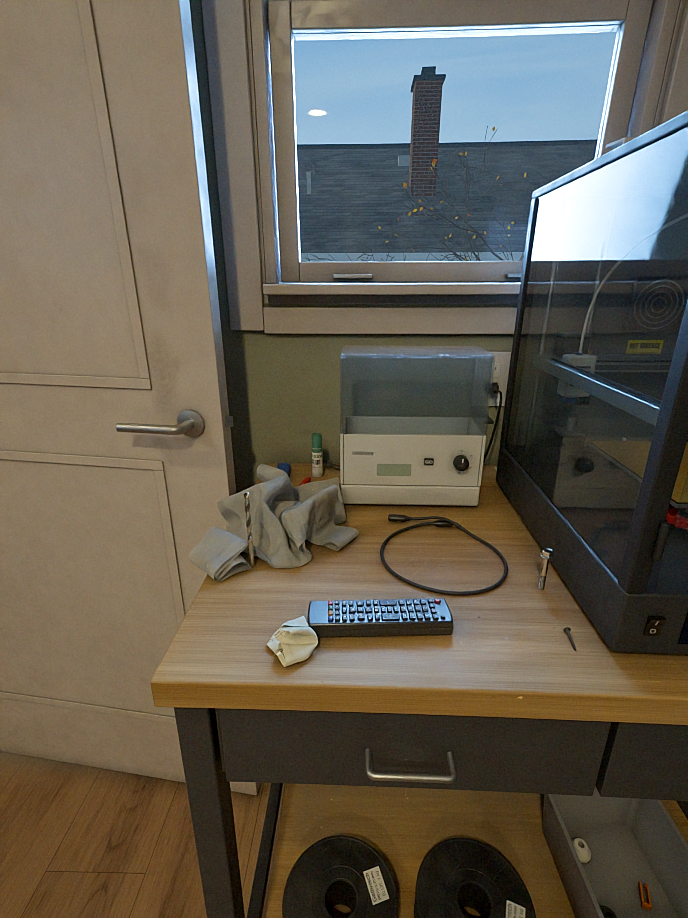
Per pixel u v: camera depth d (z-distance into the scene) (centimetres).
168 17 66.9
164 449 91.6
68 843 114.5
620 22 83.6
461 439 81.5
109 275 81.3
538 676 50.0
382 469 83.9
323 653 53.0
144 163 74.0
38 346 88.4
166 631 108.5
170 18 66.9
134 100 71.2
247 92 83.6
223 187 88.9
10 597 113.2
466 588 64.1
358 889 84.8
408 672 50.4
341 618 55.3
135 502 97.2
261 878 93.7
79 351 87.3
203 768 56.6
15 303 86.1
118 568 104.3
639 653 53.2
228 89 83.6
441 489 85.0
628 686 48.9
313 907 82.4
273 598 62.1
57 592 110.0
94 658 115.7
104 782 127.8
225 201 89.7
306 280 99.4
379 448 82.6
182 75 69.0
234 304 96.3
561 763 52.6
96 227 78.8
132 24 67.9
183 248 77.5
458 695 48.5
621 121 87.9
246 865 109.8
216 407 86.5
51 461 96.7
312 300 97.0
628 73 85.4
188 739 54.9
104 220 78.2
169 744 122.2
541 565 69.3
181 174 73.6
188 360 84.2
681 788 53.2
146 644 111.0
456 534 77.7
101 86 71.0
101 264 80.8
